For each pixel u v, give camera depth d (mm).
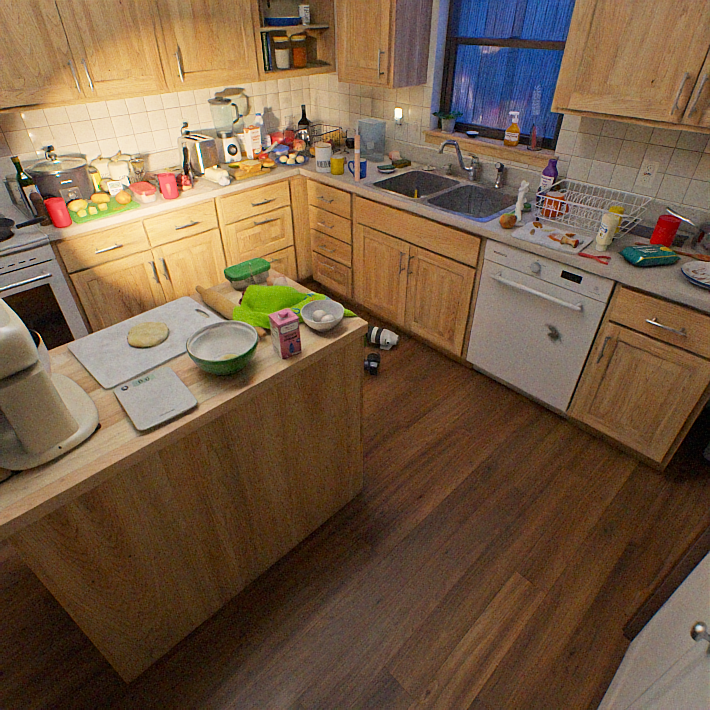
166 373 1317
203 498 1372
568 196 2232
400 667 1546
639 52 1729
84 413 1166
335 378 1573
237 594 1740
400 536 1922
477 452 2274
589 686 1500
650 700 919
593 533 1927
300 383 1454
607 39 1783
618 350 1976
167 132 2931
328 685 1507
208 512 1417
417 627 1644
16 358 939
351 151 3288
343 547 1886
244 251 2993
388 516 1997
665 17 1636
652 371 1903
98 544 1172
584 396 2185
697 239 1943
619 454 2258
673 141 2030
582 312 2025
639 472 2171
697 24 1585
